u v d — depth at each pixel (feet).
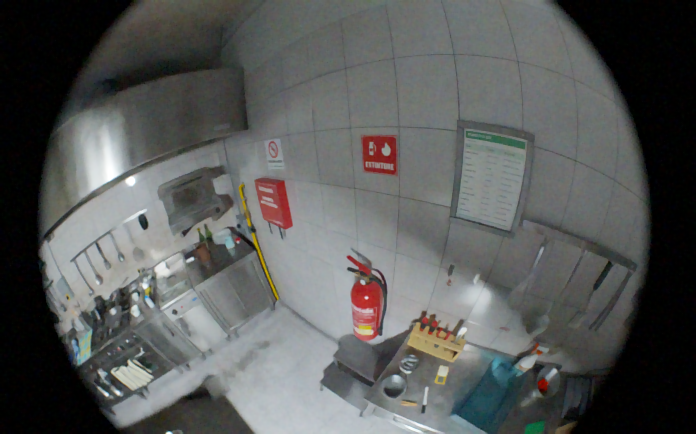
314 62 2.109
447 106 1.492
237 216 5.946
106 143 1.255
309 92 2.413
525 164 1.186
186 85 2.260
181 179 4.154
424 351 2.599
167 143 2.433
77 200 0.868
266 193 3.930
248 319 5.864
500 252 1.698
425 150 1.859
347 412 3.478
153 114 1.952
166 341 3.298
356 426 3.061
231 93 3.140
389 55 1.542
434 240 2.228
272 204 3.942
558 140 0.853
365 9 1.300
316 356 5.217
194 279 4.369
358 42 1.631
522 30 0.499
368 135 2.193
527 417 0.747
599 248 0.657
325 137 2.615
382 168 2.278
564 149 0.835
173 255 5.050
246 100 3.458
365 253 3.091
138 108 1.614
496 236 1.681
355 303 2.765
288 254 4.911
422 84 1.527
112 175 1.572
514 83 0.928
